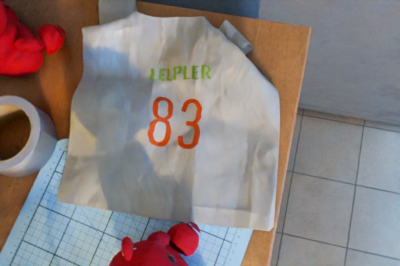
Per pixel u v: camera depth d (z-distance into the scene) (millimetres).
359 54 1011
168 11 649
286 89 597
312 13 891
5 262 571
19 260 570
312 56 1074
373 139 1411
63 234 573
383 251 1318
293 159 1420
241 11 946
